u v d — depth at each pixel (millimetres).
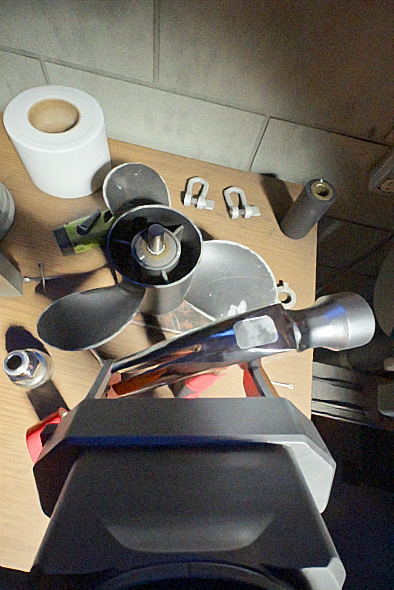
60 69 524
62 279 489
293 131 542
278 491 93
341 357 841
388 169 525
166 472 99
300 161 596
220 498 91
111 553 76
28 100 485
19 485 379
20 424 404
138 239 380
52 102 497
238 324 141
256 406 127
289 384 463
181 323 467
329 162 585
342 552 1148
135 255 371
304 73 456
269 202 599
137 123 591
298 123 530
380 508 1220
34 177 520
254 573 70
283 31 415
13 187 545
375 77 442
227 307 416
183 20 426
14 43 500
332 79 456
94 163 509
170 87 518
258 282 408
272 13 400
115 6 427
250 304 409
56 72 530
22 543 358
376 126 506
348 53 423
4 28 482
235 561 71
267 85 481
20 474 383
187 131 585
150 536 80
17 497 374
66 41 481
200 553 71
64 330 359
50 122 524
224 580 67
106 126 611
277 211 592
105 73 519
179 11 418
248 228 569
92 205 549
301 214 508
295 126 533
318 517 87
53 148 454
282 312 146
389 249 781
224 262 412
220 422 118
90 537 81
